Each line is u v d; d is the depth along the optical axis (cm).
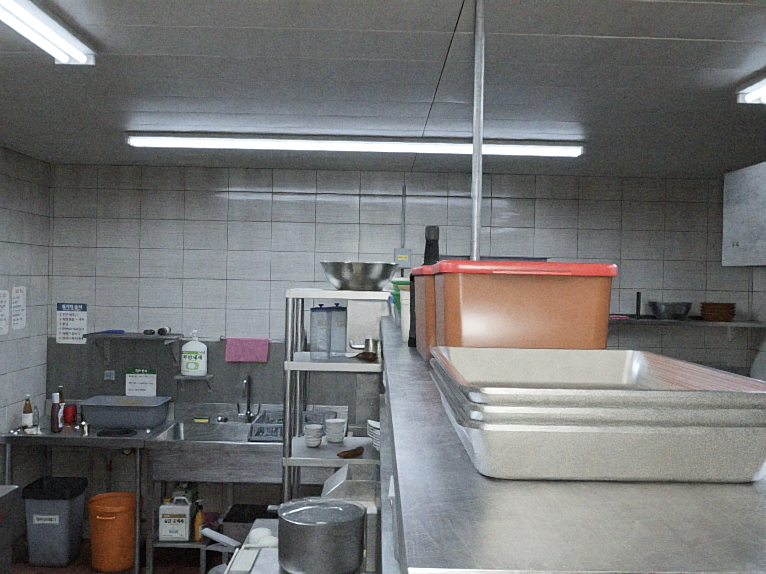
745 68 258.8
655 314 511.1
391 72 275.6
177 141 403.2
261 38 239.4
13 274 474.3
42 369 519.0
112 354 526.0
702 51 241.5
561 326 96.6
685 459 56.0
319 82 291.9
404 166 502.9
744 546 43.0
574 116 341.0
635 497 52.7
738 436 55.6
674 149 416.3
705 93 294.1
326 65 268.3
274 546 259.9
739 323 500.4
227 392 526.7
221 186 525.5
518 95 305.4
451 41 239.3
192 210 525.5
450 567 39.1
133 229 525.4
